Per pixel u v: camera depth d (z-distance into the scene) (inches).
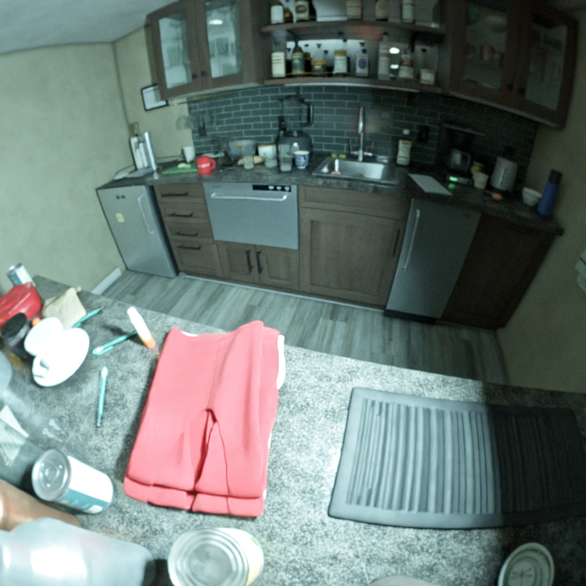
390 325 66.95
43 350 14.08
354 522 9.87
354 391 15.28
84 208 69.16
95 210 73.66
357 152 59.42
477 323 62.40
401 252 54.17
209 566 6.10
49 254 60.20
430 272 54.65
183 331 19.94
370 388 15.66
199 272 79.95
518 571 5.57
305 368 17.11
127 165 81.51
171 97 54.25
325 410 14.77
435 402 14.08
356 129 59.49
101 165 70.68
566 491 7.68
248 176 52.42
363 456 12.29
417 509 9.65
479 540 7.80
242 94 60.76
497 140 47.42
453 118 48.87
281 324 69.12
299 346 63.42
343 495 10.73
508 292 51.13
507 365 52.06
